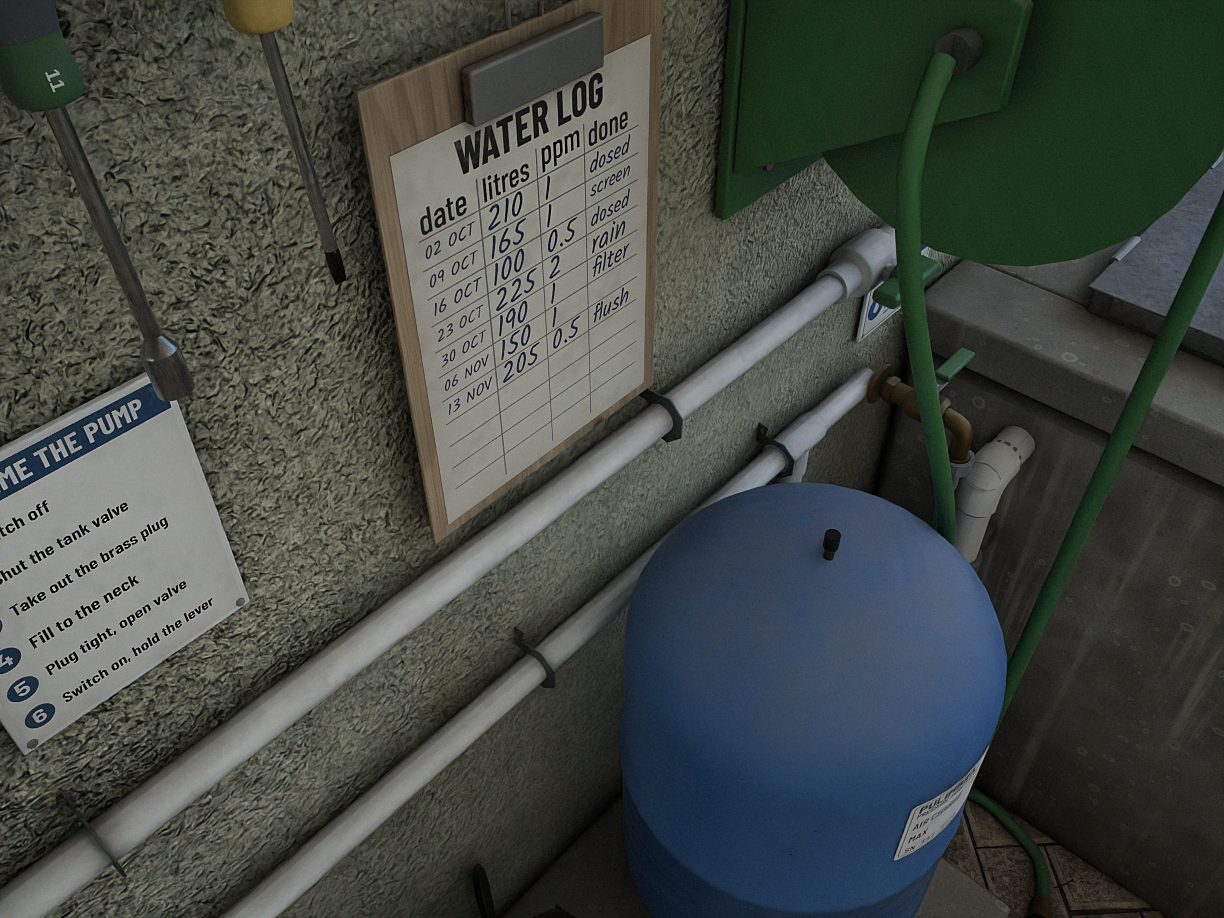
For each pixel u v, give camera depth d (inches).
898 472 55.77
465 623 33.58
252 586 25.59
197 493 22.64
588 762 46.44
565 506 31.91
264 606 26.21
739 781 30.34
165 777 25.03
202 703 26.17
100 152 18.06
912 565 31.88
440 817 38.47
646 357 32.43
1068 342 46.61
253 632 26.33
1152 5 22.93
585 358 29.96
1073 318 47.85
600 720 45.44
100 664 22.84
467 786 38.81
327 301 23.25
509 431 28.85
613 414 34.37
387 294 24.46
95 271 18.97
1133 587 49.45
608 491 36.60
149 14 17.62
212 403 22.27
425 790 36.63
